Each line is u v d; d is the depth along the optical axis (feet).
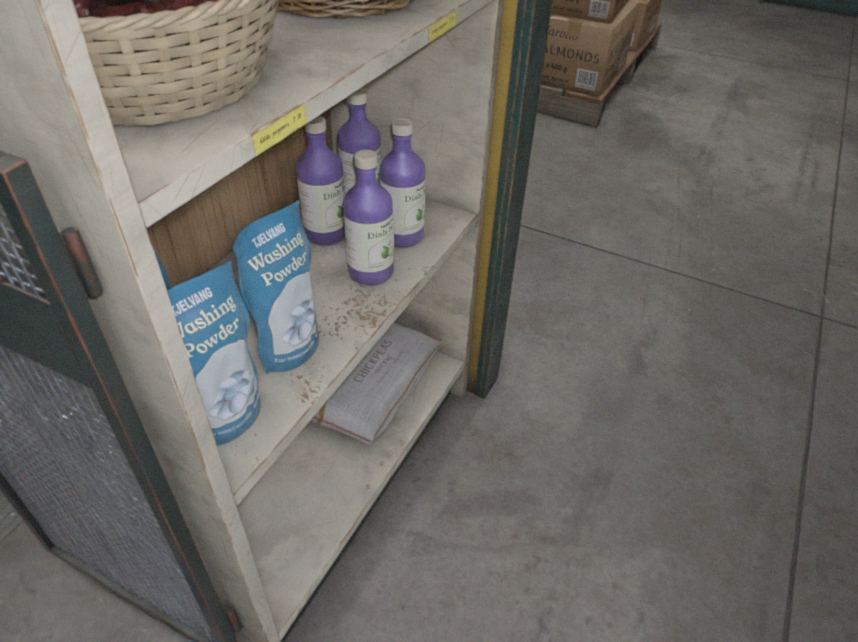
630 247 6.377
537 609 3.726
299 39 2.337
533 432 4.664
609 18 7.661
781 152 7.929
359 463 3.962
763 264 6.230
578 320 5.565
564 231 6.550
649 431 4.700
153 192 1.559
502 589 3.807
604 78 8.043
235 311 2.335
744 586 3.860
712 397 4.958
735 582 3.877
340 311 3.121
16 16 1.209
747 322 5.605
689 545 4.046
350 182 3.626
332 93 2.072
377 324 3.061
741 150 7.939
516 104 3.329
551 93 8.324
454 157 3.624
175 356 1.810
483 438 4.613
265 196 3.564
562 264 6.144
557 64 8.124
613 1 7.531
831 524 4.181
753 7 12.173
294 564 3.476
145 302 1.642
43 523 3.392
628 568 3.924
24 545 3.928
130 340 1.813
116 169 1.427
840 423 4.803
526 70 3.200
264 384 2.765
